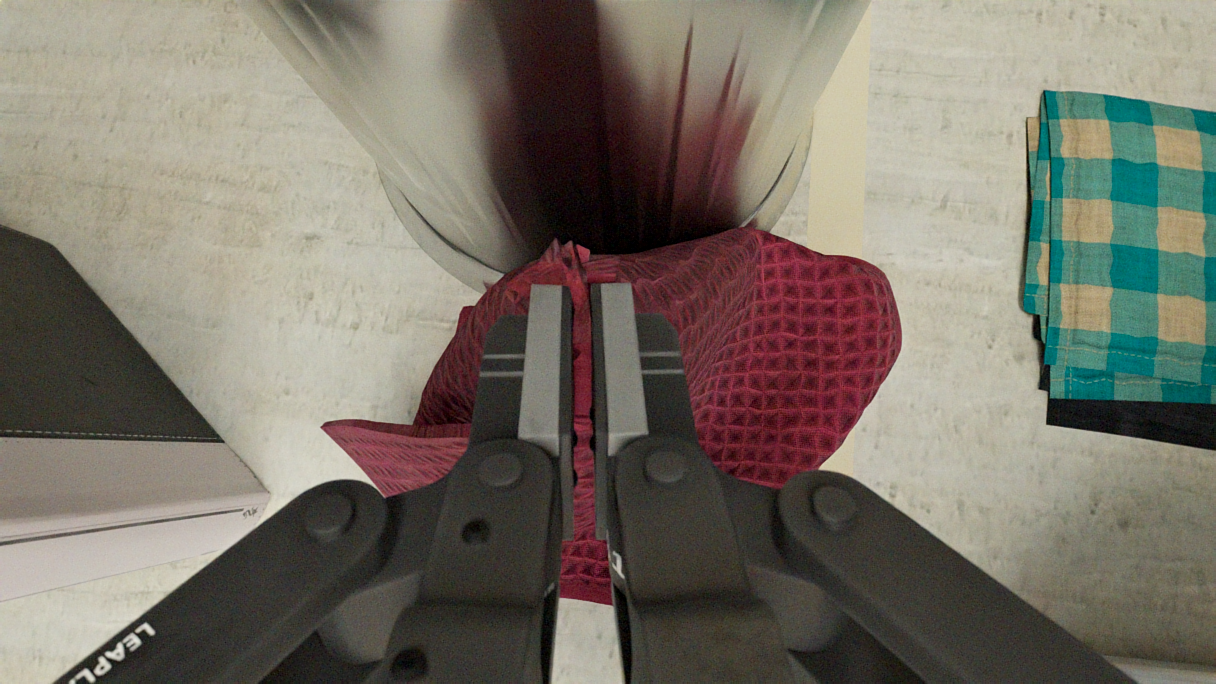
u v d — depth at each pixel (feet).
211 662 0.207
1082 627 0.943
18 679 0.987
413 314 1.055
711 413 0.985
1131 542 0.959
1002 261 1.034
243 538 0.241
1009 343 1.012
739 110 0.554
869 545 0.241
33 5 1.175
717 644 0.195
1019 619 0.219
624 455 0.273
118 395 0.890
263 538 0.241
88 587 1.005
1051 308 0.985
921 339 1.019
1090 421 0.982
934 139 1.070
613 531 0.279
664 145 0.561
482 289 1.042
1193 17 1.088
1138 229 0.990
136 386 0.946
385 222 1.082
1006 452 0.986
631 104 0.482
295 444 1.029
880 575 0.231
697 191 0.700
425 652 0.193
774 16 0.438
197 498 0.846
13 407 0.706
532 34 0.390
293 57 0.532
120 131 1.128
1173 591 0.946
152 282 1.081
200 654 0.208
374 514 0.250
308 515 0.243
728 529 0.246
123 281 1.083
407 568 0.251
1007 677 0.205
